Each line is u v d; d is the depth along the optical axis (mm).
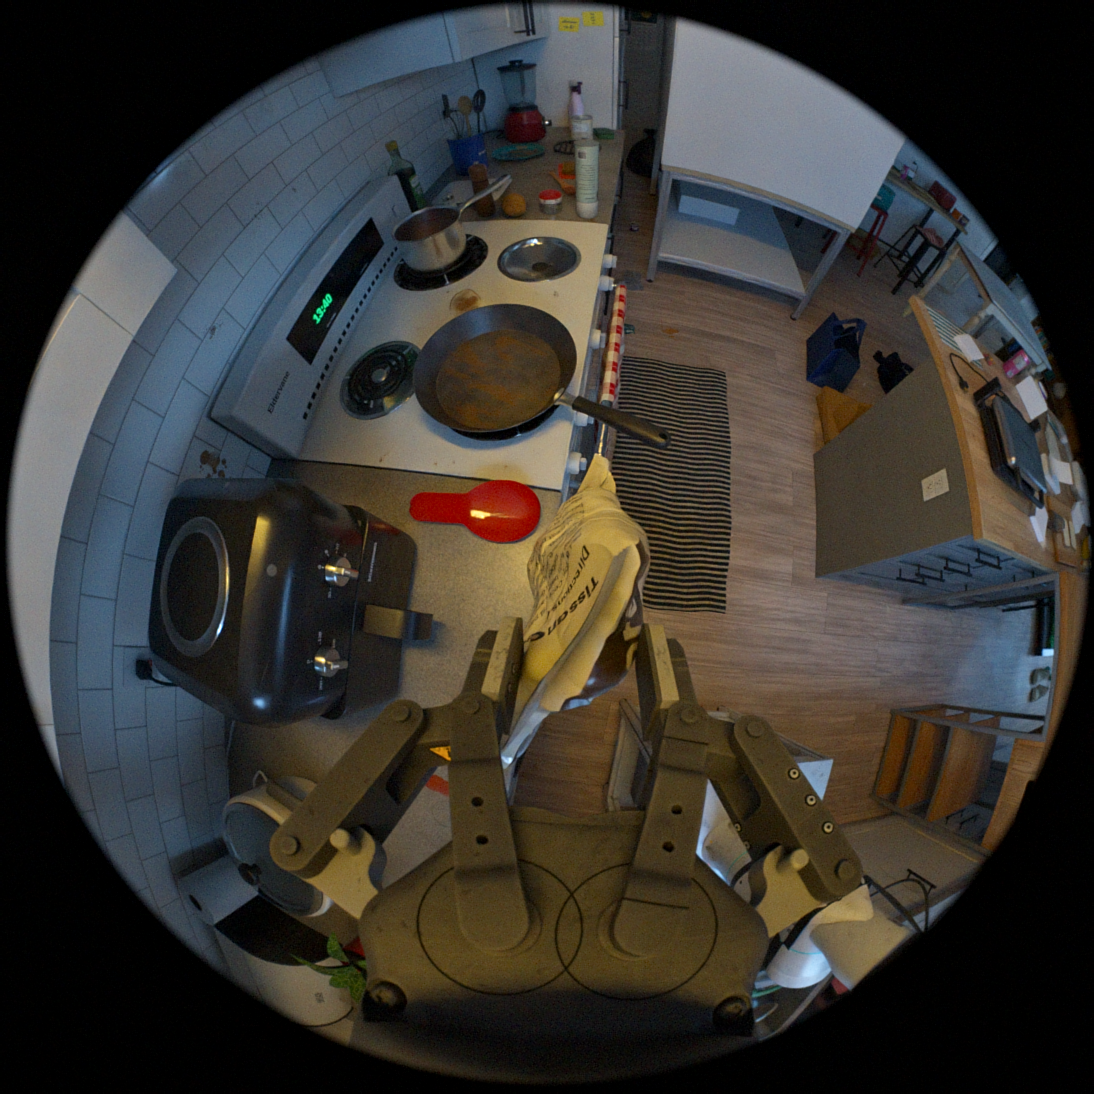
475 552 588
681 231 1591
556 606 151
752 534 1465
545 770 1332
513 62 543
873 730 1224
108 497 287
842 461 1260
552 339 619
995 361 614
